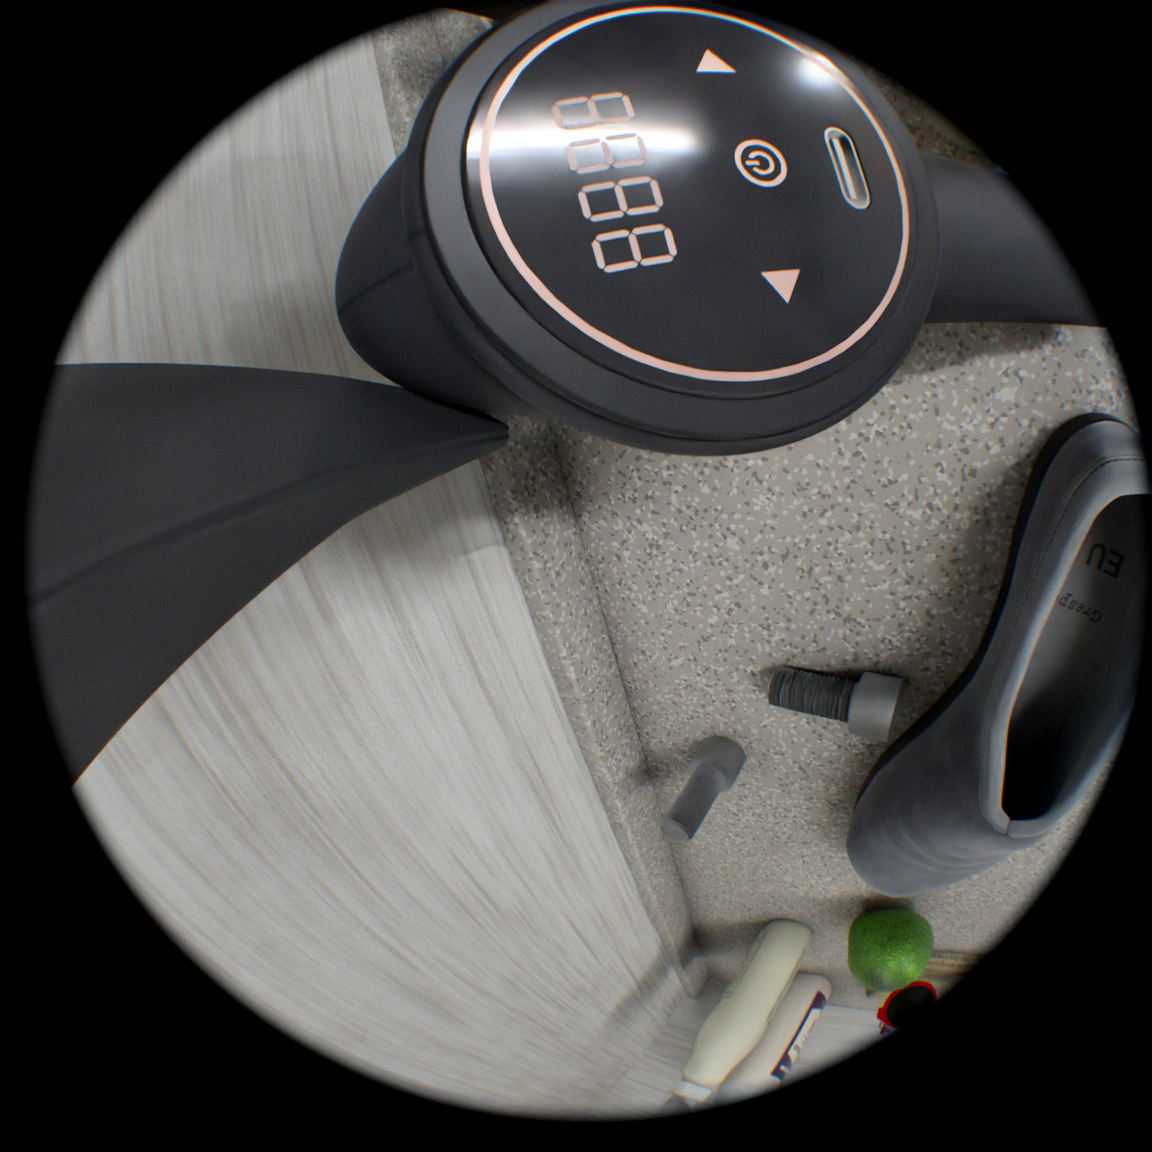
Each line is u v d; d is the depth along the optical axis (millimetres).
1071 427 109
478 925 231
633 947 368
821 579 210
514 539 248
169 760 121
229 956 115
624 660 303
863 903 280
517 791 262
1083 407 109
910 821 165
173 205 104
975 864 145
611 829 334
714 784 264
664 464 231
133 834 100
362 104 160
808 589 216
